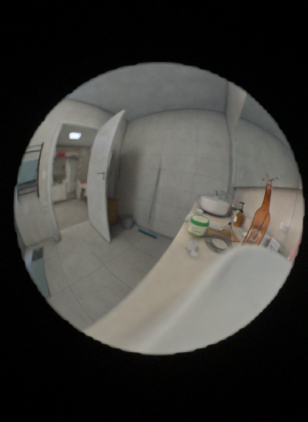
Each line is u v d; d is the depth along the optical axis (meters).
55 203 1.913
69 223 1.271
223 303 0.057
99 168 0.987
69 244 0.801
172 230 1.615
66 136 0.987
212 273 0.053
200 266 0.193
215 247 0.267
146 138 1.435
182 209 1.453
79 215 1.741
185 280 0.152
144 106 0.913
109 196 1.987
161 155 1.401
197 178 1.235
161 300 0.101
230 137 0.720
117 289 0.548
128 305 0.079
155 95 0.582
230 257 0.069
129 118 1.337
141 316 0.061
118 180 2.000
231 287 0.078
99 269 0.704
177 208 1.489
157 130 1.290
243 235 0.340
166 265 0.198
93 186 1.166
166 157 1.372
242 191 0.564
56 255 0.470
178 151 1.254
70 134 1.029
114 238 1.364
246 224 0.398
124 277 0.727
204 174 1.169
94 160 1.071
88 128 0.789
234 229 0.434
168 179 1.451
